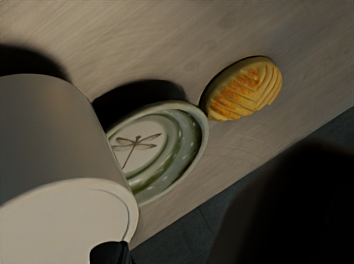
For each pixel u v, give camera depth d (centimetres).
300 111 44.7
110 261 19.3
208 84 37.7
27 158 25.1
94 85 33.6
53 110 27.0
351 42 40.5
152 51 33.4
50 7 28.4
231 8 33.3
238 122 42.4
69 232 27.9
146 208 46.5
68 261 29.9
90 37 30.8
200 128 37.4
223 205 240.6
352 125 232.5
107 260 19.3
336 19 37.9
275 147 47.3
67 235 28.0
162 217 48.7
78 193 25.8
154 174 41.0
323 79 42.6
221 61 36.5
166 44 33.4
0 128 25.9
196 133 38.2
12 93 27.0
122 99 35.5
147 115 36.2
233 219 5.1
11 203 24.3
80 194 25.9
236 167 47.3
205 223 246.5
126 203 27.6
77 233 28.2
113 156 28.2
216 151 44.2
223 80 37.0
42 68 31.1
